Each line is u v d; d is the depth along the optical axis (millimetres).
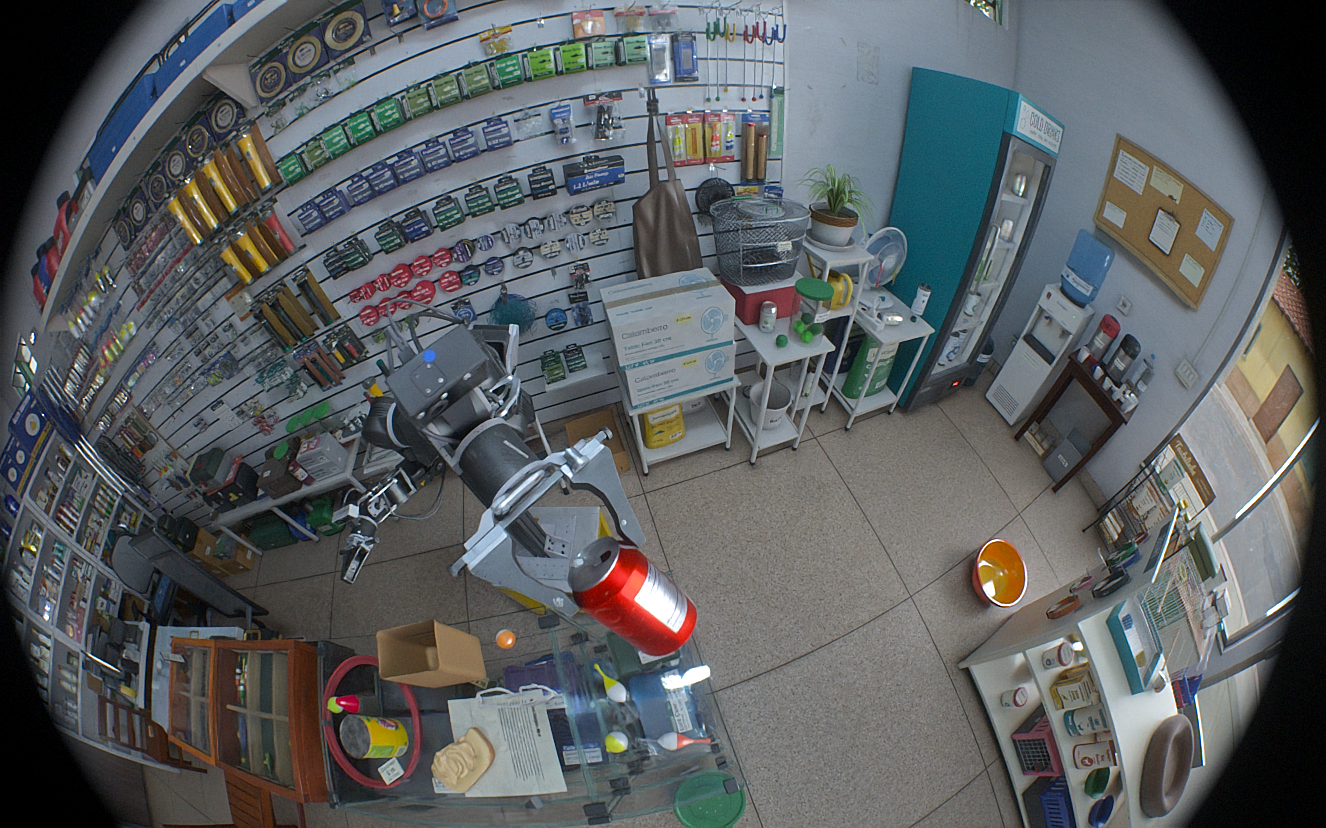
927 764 856
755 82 955
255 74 363
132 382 687
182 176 375
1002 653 847
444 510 1909
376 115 710
